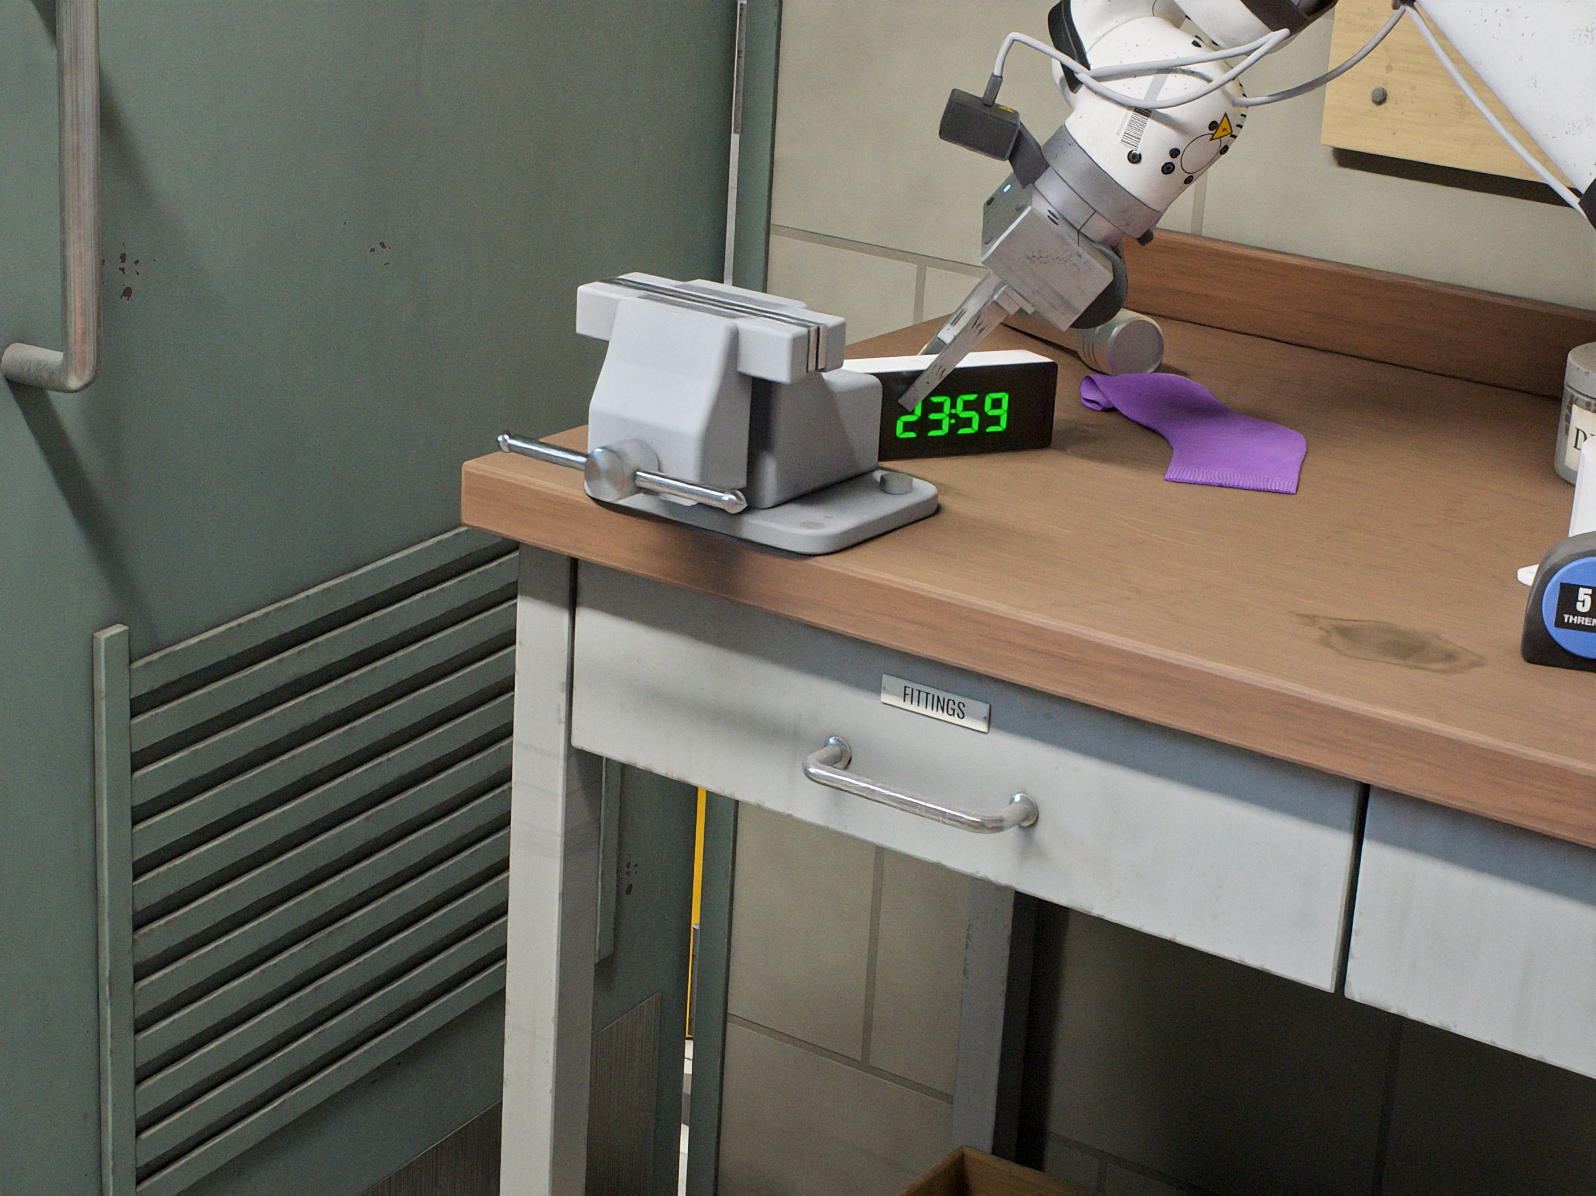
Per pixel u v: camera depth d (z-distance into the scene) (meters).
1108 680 1.636
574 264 2.319
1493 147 2.107
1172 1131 2.472
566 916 1.950
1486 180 2.137
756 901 2.660
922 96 2.377
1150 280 2.279
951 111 1.838
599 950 2.549
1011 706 1.706
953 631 1.684
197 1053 2.107
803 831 2.613
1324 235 2.215
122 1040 2.027
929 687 1.734
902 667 1.742
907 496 1.791
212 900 2.083
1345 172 2.194
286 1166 2.238
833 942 2.623
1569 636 1.611
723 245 2.503
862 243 2.439
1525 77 1.582
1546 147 1.595
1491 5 1.581
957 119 1.839
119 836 1.981
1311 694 1.570
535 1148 2.002
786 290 2.491
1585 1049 1.559
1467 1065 2.308
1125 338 2.093
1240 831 1.643
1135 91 1.818
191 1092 2.120
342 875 2.211
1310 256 2.225
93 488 1.904
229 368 1.993
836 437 1.788
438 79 2.123
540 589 1.886
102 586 1.930
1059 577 1.715
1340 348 2.206
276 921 2.152
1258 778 1.629
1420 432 2.030
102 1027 2.015
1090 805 1.692
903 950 2.583
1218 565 1.750
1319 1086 2.385
